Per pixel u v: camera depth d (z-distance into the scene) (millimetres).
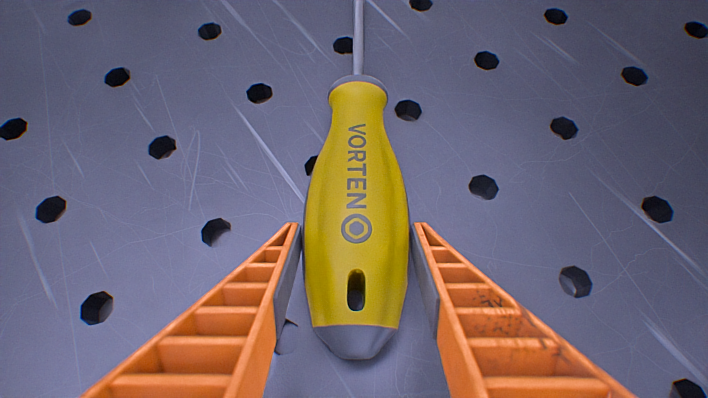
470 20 207
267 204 165
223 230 173
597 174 170
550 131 179
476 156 174
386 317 119
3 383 138
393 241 125
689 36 202
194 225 161
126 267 154
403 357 141
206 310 90
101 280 152
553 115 183
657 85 189
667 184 168
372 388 137
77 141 178
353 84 153
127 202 166
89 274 153
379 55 198
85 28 206
